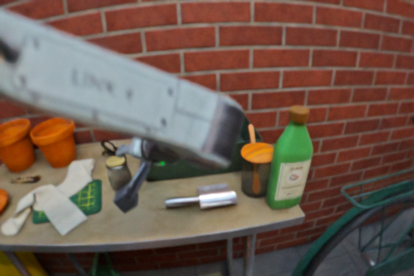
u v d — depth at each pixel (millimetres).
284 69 790
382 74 853
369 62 819
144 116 155
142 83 153
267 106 849
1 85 101
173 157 293
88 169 647
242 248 1244
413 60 840
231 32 707
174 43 700
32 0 558
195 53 724
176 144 173
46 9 581
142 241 450
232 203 513
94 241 445
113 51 681
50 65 116
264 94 825
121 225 485
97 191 577
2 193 547
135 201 291
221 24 691
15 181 603
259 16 693
